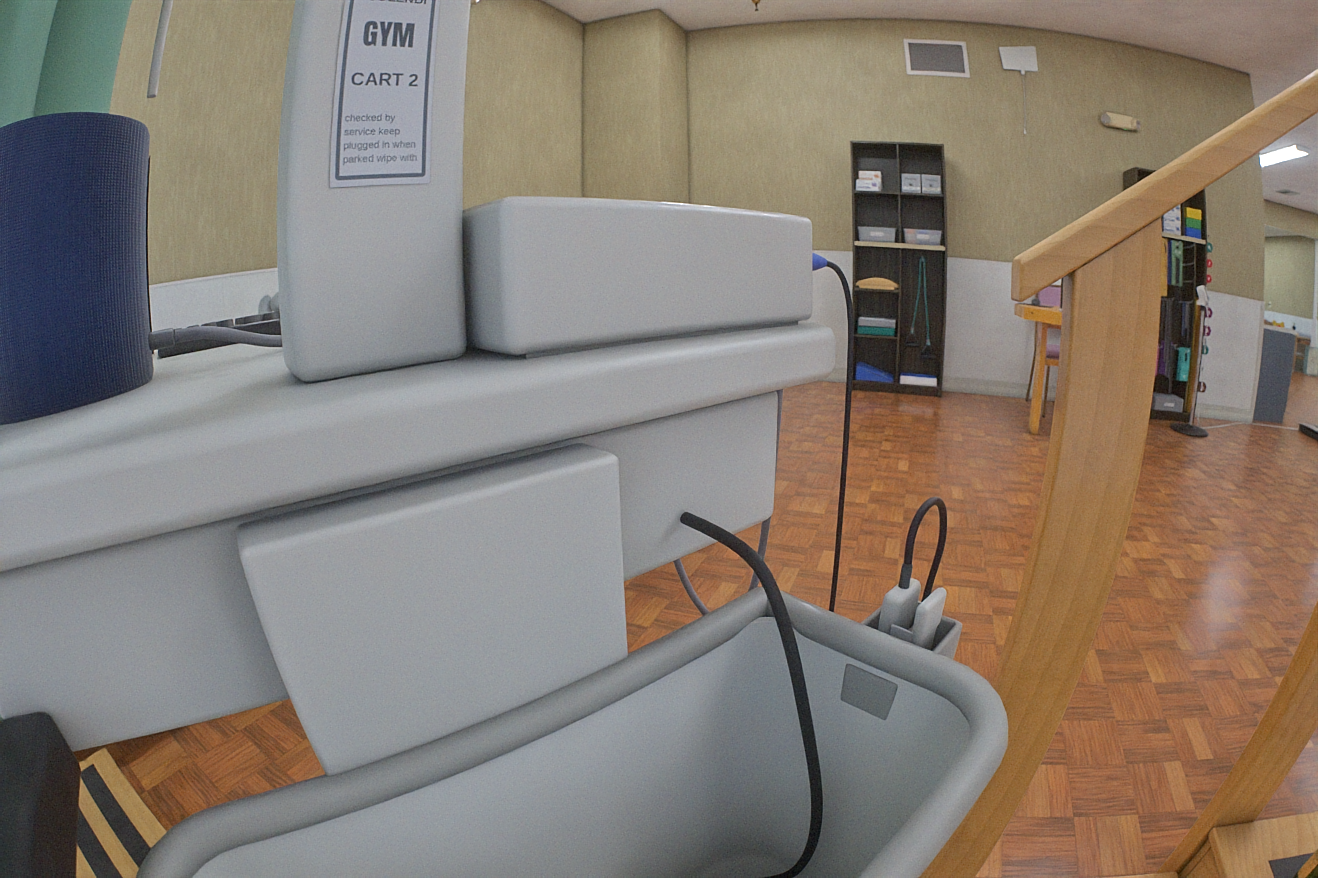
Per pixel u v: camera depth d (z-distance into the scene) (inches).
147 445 4.91
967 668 8.78
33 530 3.77
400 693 7.04
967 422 136.73
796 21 161.09
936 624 10.53
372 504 6.97
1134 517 76.67
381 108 7.28
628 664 9.63
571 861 9.14
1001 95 142.83
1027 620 17.78
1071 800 30.59
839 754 10.65
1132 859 23.00
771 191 179.78
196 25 59.01
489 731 7.85
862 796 10.23
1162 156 124.39
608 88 168.13
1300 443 103.19
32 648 3.96
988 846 20.09
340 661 6.41
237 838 4.96
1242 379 126.71
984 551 72.76
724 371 10.79
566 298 9.05
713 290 11.10
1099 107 129.83
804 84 166.42
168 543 5.53
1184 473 92.55
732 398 11.18
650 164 169.42
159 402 6.77
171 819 26.02
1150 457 103.94
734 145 180.38
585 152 176.30
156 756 31.62
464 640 7.64
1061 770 33.95
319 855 5.89
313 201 6.98
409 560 6.95
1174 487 86.26
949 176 156.86
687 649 10.29
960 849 20.71
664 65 163.36
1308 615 39.53
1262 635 40.17
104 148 6.31
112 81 14.11
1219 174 11.61
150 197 61.68
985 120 147.34
